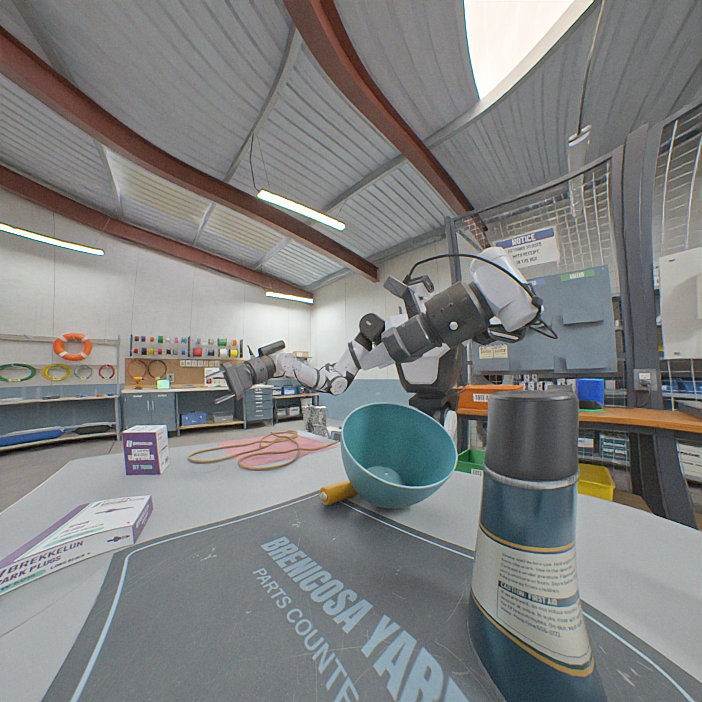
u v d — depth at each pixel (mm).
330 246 4539
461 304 352
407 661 149
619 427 944
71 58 2148
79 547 240
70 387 3543
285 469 584
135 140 2455
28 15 1943
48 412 3368
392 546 290
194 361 5073
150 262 4473
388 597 205
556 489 124
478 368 1836
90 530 251
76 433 3467
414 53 1733
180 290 4924
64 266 3538
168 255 4720
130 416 3688
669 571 225
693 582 220
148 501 328
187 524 321
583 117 2025
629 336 1148
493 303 338
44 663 172
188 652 158
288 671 146
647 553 240
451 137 2228
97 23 1947
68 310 3556
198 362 5129
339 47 1630
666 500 853
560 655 120
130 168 3016
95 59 2112
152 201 3662
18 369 3204
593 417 1003
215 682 144
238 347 5805
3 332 3170
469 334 370
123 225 4008
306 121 2350
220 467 575
